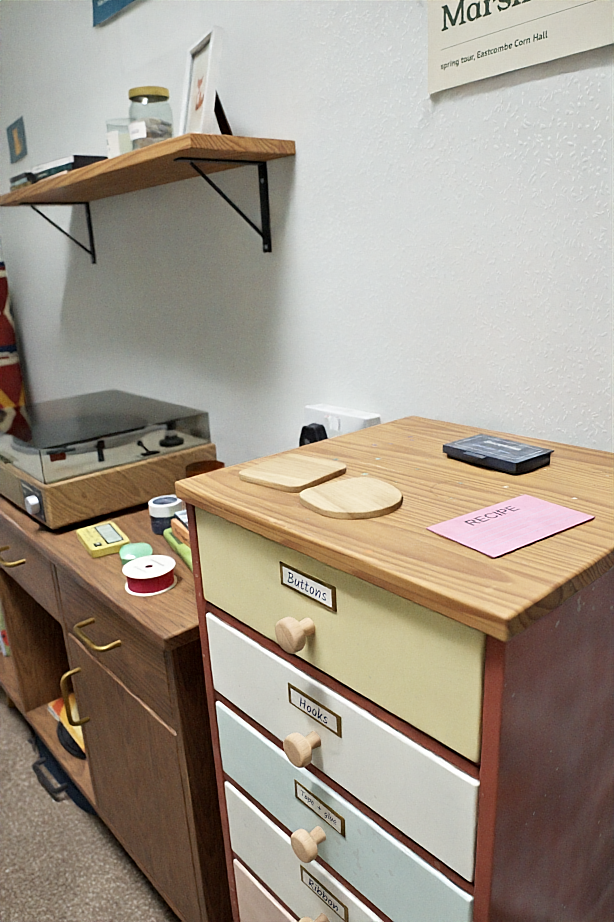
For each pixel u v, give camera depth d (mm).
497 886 525
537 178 794
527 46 757
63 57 1616
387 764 583
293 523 613
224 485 725
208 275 1353
